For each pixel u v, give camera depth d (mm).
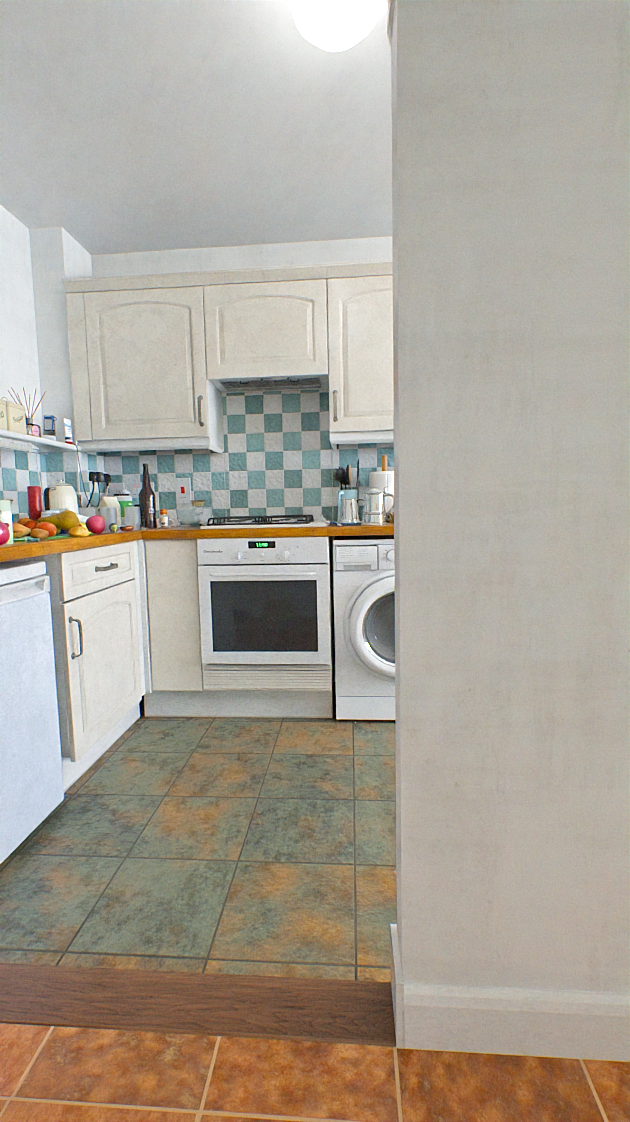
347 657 2436
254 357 2600
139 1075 949
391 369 2555
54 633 1820
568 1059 960
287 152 2117
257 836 1632
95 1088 929
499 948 967
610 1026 949
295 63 1693
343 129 1995
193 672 2492
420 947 979
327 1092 915
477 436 881
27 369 2616
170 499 3022
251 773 2021
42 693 1675
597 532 881
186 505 3018
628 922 943
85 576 1949
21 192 2341
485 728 929
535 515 886
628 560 882
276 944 1227
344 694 2455
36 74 1713
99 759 2164
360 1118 875
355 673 2441
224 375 2620
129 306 2630
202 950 1215
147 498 2605
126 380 2661
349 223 2659
